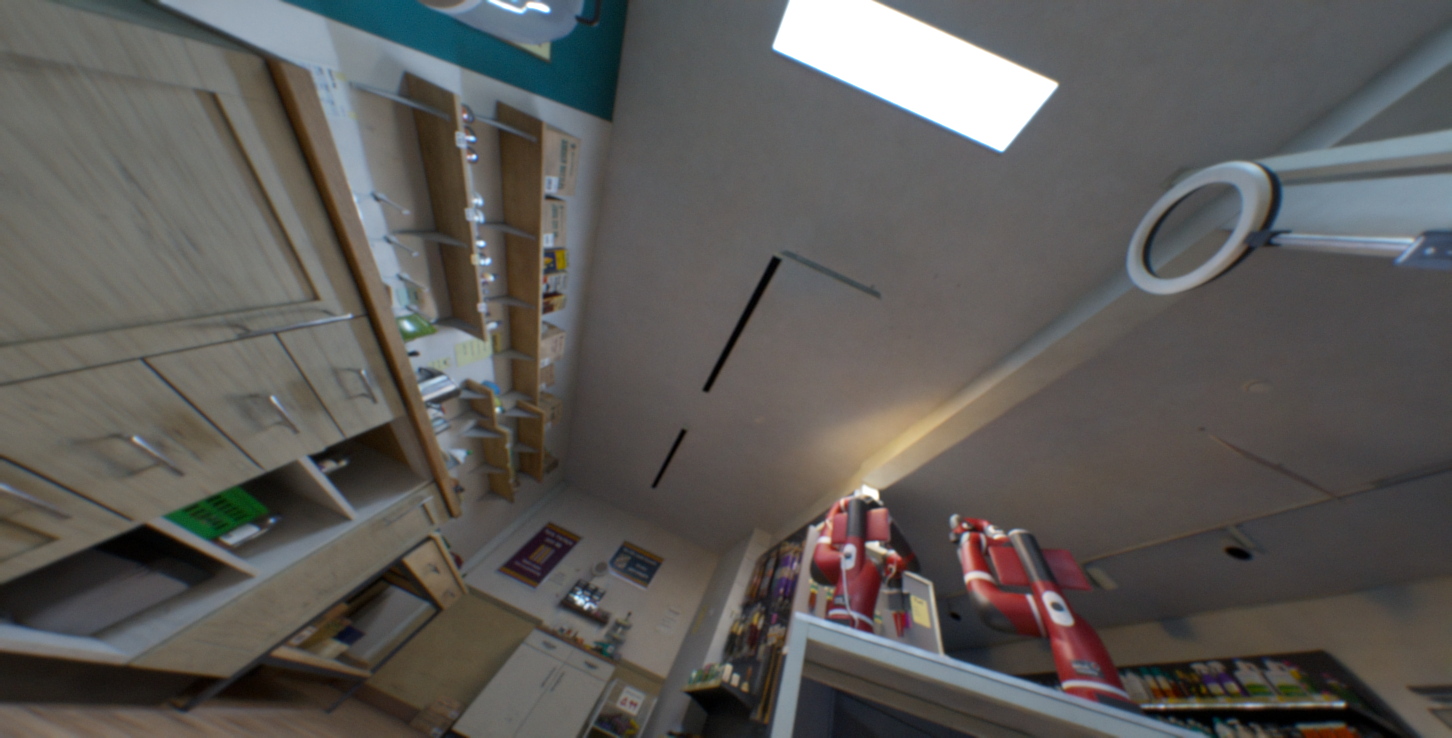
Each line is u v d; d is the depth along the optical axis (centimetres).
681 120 173.5
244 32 79.0
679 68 161.1
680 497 400.9
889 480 256.6
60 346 51.9
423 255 141.1
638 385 304.0
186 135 50.9
